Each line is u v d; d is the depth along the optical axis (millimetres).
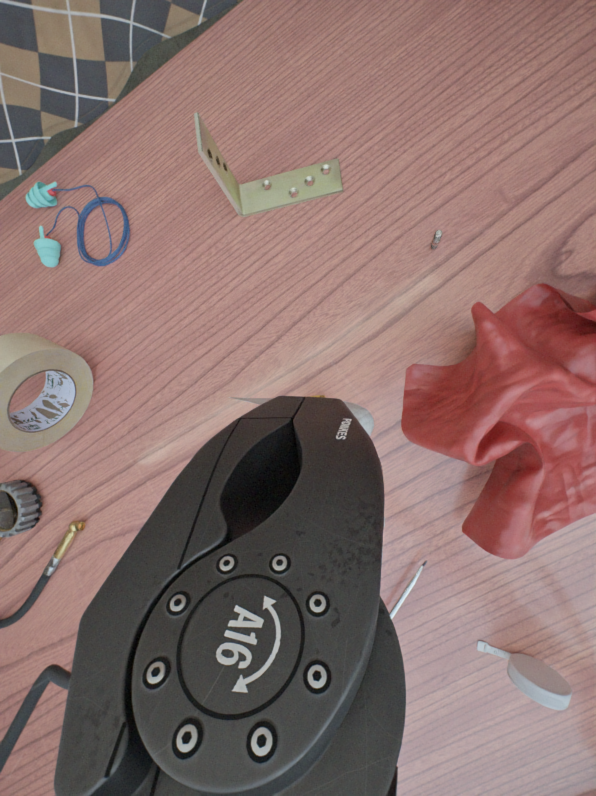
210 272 432
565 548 348
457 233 378
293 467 142
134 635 69
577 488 342
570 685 342
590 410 345
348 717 65
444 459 373
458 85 384
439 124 386
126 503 443
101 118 472
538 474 280
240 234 426
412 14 396
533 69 369
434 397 362
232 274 427
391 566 379
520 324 359
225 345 425
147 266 449
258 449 118
